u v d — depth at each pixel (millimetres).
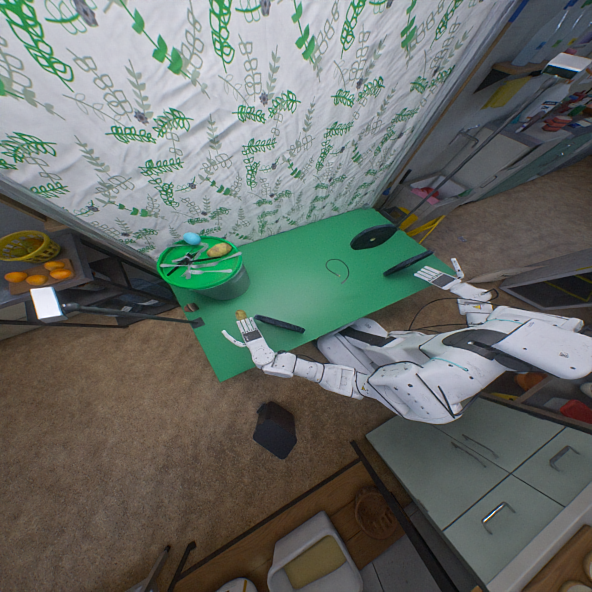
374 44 458
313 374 608
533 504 583
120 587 956
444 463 815
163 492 1116
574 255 1466
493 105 1200
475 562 523
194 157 533
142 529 1047
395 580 855
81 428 1243
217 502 1102
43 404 1298
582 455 644
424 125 736
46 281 783
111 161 462
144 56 339
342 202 1086
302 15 367
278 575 821
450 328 1611
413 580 833
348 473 1030
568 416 839
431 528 973
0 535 1025
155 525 1055
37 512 1067
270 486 1138
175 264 660
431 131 1214
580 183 2584
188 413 1294
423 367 415
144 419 1273
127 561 994
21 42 282
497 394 1214
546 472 642
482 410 992
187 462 1179
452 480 740
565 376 272
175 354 1465
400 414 428
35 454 1179
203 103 431
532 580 459
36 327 1504
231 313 885
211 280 636
